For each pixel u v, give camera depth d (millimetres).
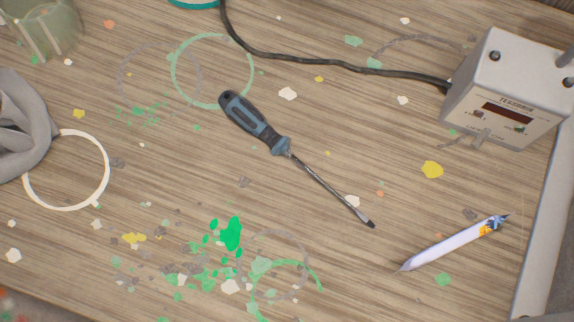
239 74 930
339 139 913
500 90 787
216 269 852
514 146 909
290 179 893
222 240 863
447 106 893
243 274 853
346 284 859
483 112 849
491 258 882
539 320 763
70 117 895
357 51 952
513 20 984
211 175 886
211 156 894
